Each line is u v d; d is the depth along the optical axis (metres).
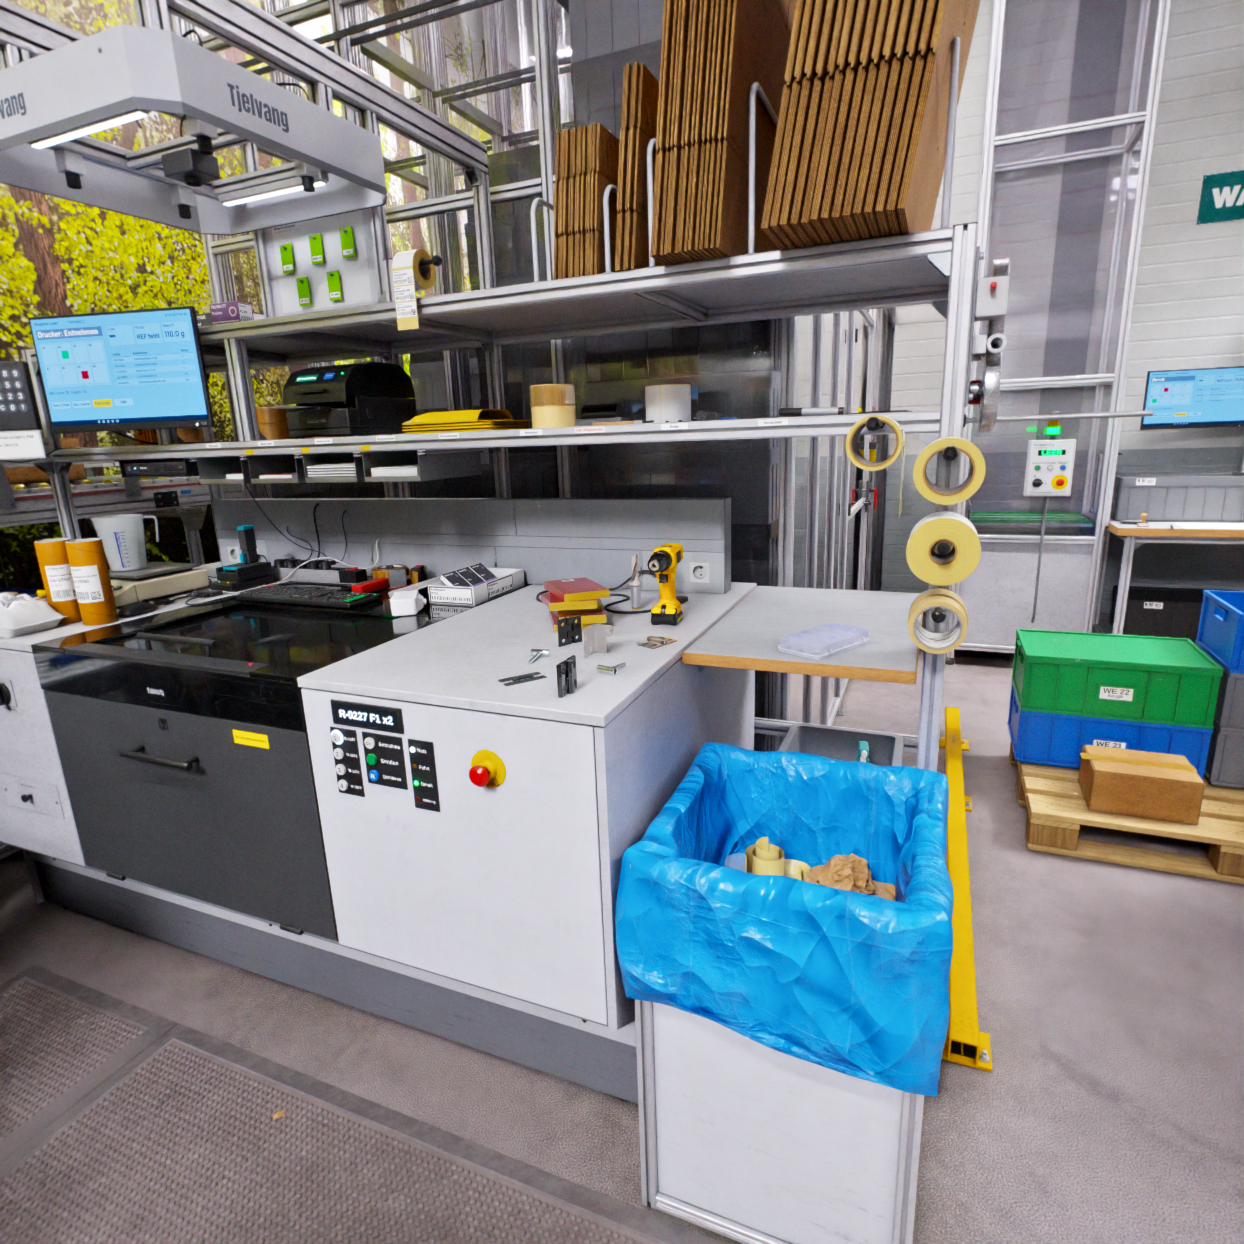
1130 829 2.414
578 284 1.580
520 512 2.229
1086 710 2.745
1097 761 2.537
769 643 1.588
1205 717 2.602
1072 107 4.075
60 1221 1.430
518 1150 1.547
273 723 1.505
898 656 1.466
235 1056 1.805
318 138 1.526
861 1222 1.247
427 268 1.756
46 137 1.436
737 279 1.474
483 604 2.024
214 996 2.016
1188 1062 1.694
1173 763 2.499
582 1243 1.356
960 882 2.173
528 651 1.563
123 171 1.673
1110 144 4.049
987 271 4.413
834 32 1.146
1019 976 1.975
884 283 1.767
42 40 1.485
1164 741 2.669
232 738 1.573
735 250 1.473
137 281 3.401
